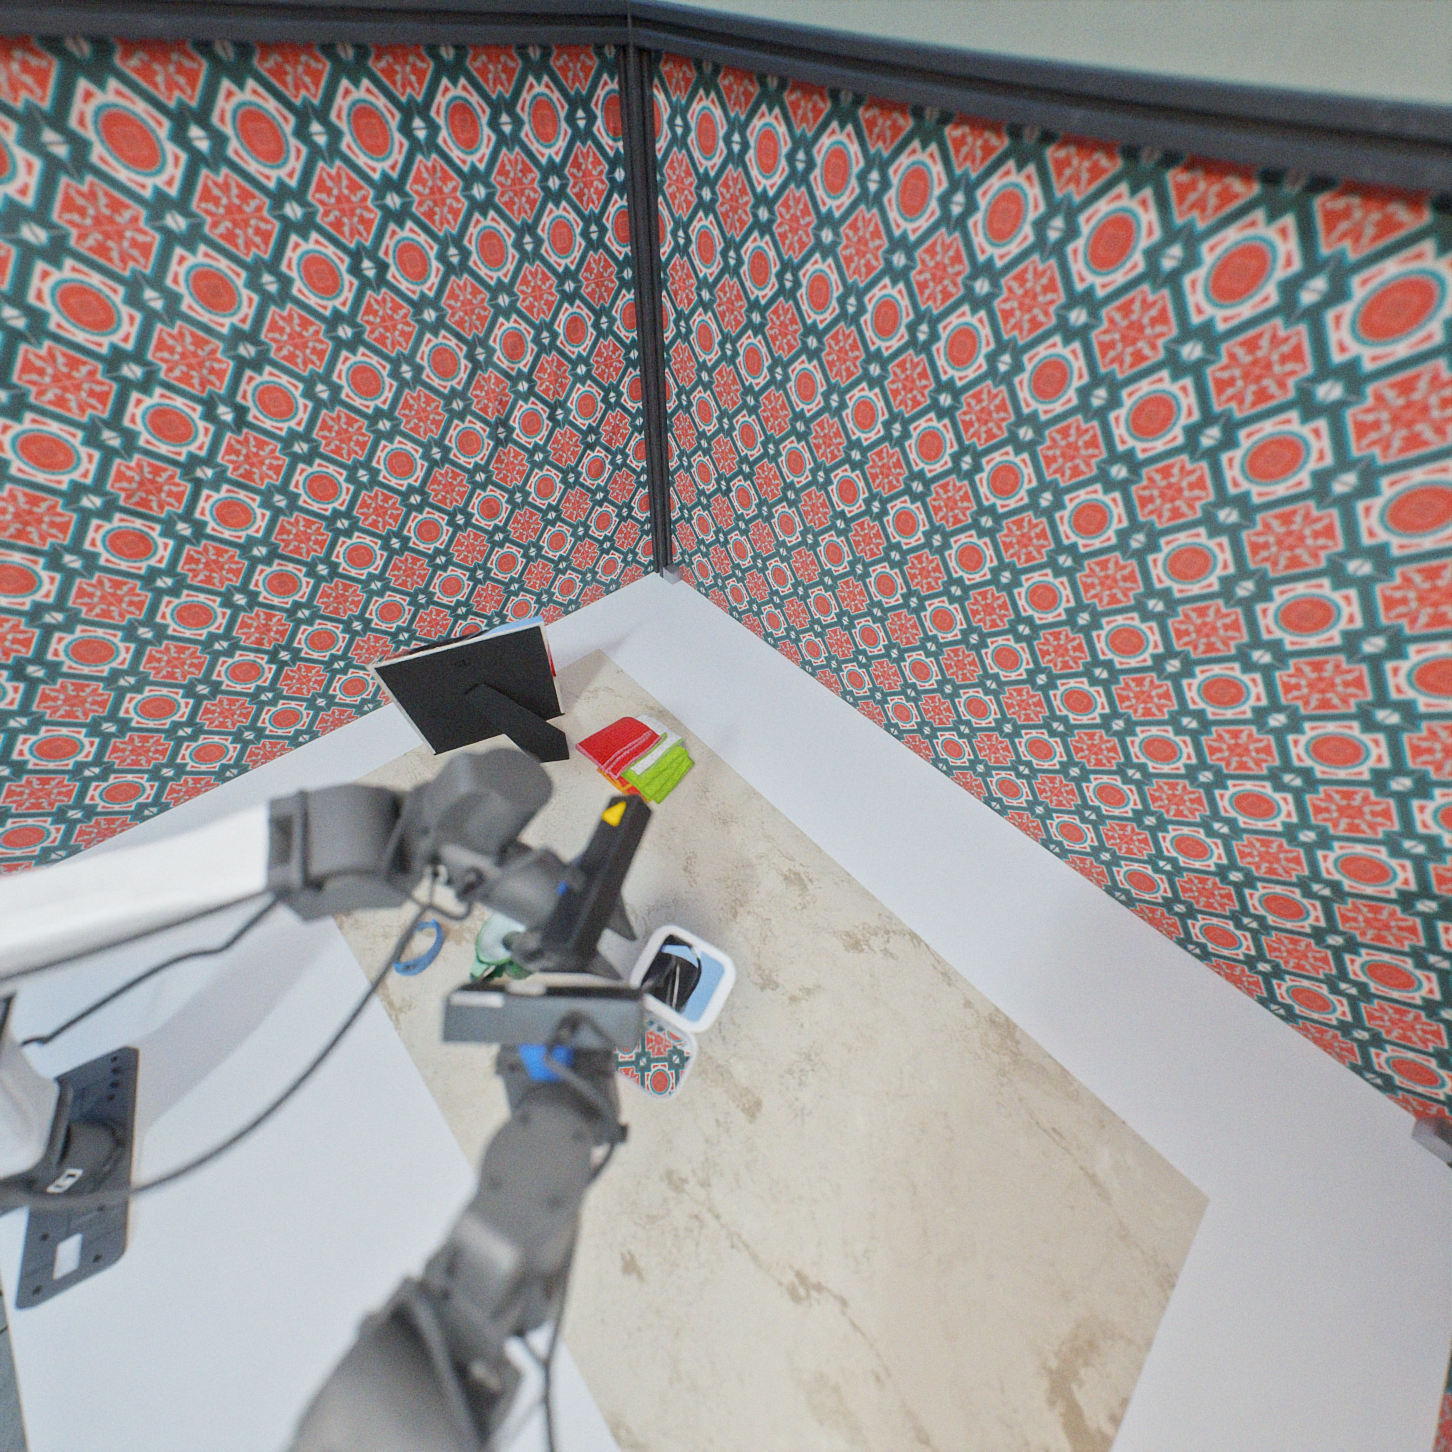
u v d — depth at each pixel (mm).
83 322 542
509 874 368
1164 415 514
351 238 624
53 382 550
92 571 641
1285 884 649
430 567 888
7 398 539
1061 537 625
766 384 801
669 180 751
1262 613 536
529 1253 285
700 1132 638
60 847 783
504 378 802
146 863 354
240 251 578
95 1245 565
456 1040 367
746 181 678
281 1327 543
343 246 623
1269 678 558
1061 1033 718
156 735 777
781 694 1035
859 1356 545
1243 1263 601
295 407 672
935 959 762
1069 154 476
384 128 596
